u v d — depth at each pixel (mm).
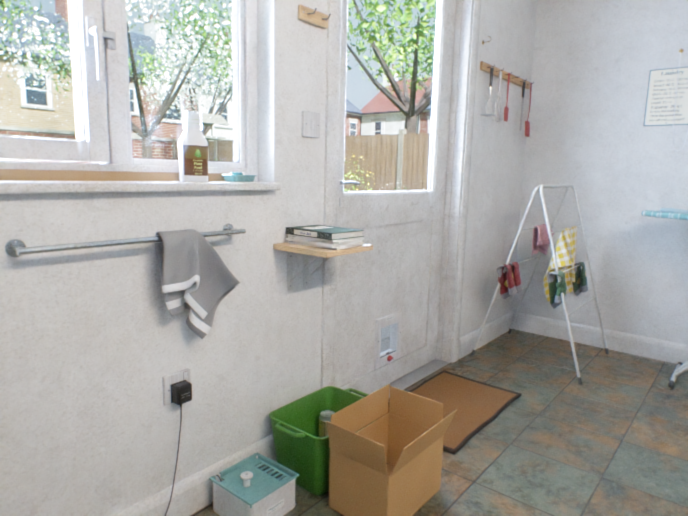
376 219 2272
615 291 3097
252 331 1664
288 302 1779
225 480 1559
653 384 2618
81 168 1256
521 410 2288
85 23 1223
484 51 2713
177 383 1444
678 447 2002
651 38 2838
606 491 1708
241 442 1686
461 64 2610
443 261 2789
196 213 1442
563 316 3309
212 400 1569
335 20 1764
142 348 1363
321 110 1790
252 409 1707
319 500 1626
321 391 1938
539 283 3384
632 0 2875
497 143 2989
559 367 2824
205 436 1565
